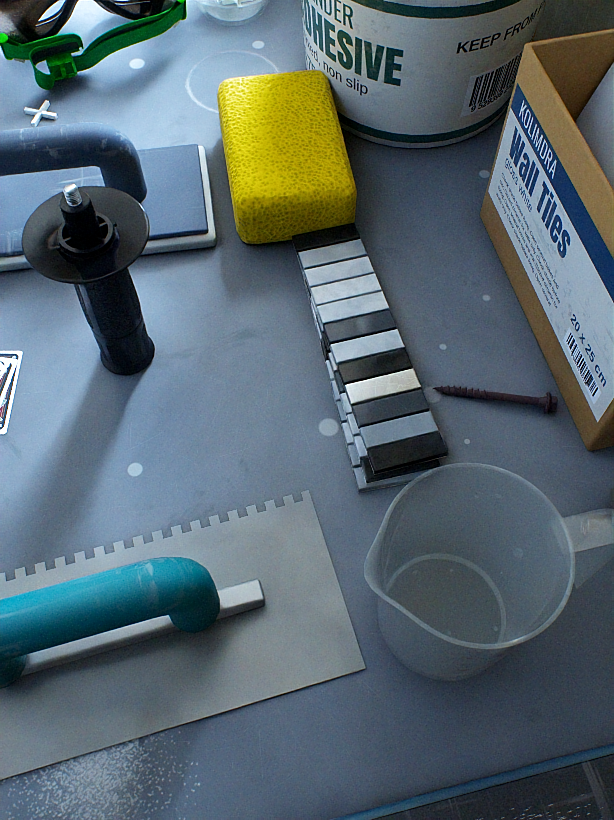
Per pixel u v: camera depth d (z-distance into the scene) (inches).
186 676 18.46
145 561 16.64
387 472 20.46
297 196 23.08
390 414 21.00
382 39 23.03
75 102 27.72
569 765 16.67
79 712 18.08
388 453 20.45
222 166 26.26
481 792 16.40
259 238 24.08
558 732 17.93
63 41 26.82
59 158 22.53
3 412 21.83
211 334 23.08
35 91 27.99
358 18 22.83
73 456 21.23
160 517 20.40
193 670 18.52
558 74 20.92
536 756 17.69
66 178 25.08
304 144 23.91
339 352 21.92
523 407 21.91
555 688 18.38
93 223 17.96
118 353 21.58
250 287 23.89
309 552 19.87
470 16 22.15
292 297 23.71
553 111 19.22
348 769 17.57
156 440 21.45
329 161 23.58
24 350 22.83
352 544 20.04
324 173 23.35
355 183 25.89
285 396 22.09
